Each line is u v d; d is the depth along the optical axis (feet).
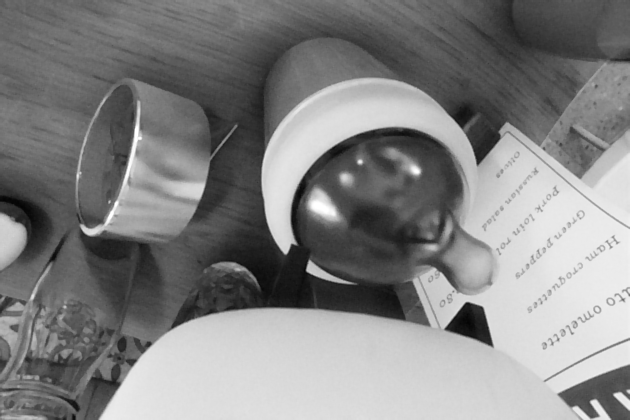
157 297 0.965
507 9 0.604
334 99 0.331
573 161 3.826
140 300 0.968
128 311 0.993
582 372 0.394
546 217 0.541
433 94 0.710
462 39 0.641
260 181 0.791
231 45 0.621
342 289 0.907
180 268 0.910
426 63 0.670
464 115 0.712
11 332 2.161
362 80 0.348
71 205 0.770
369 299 0.934
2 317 2.205
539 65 0.677
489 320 0.557
